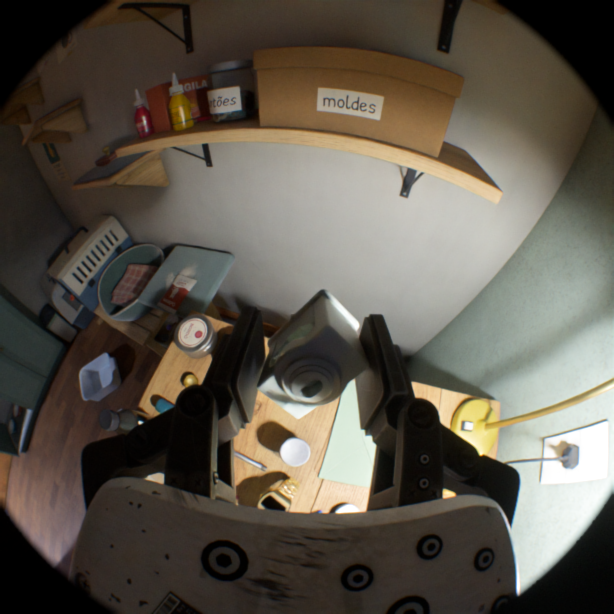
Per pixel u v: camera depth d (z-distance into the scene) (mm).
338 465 268
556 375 194
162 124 278
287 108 203
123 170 368
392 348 71
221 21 165
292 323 115
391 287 655
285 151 416
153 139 259
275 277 818
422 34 133
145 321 780
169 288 615
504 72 117
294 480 239
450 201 375
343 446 284
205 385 64
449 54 145
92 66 185
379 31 155
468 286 528
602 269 120
